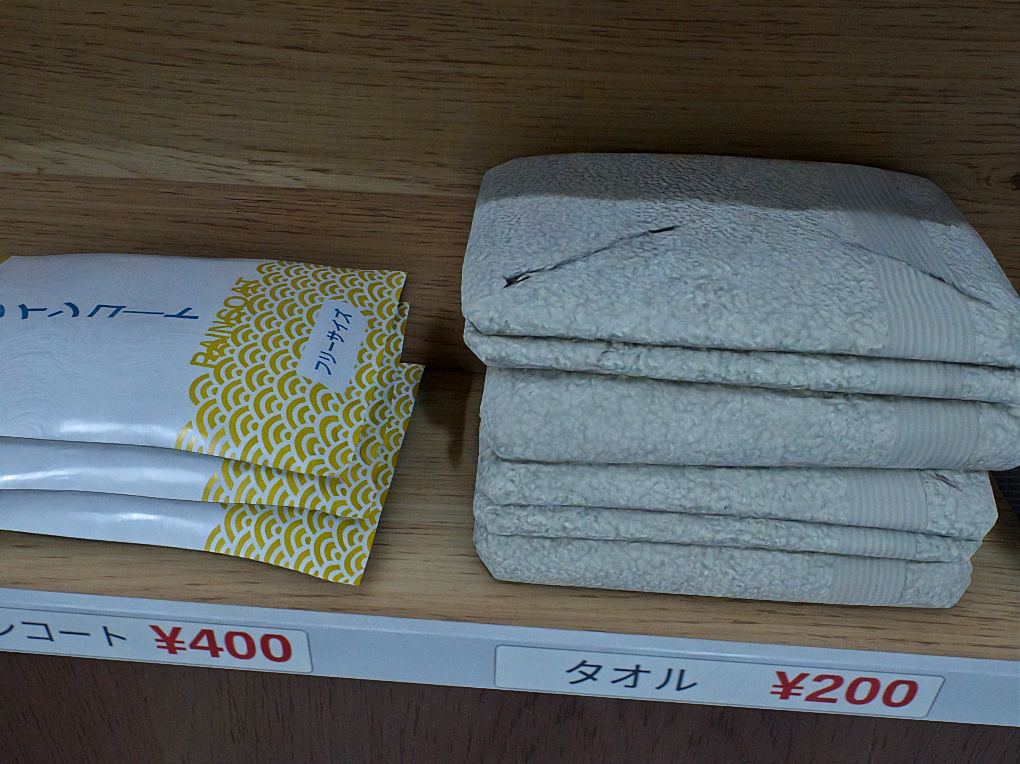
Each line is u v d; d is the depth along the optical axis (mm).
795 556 360
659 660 355
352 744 408
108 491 359
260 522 376
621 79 400
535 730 393
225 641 365
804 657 351
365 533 387
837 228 333
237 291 402
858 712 366
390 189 437
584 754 401
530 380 326
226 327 380
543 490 337
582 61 397
